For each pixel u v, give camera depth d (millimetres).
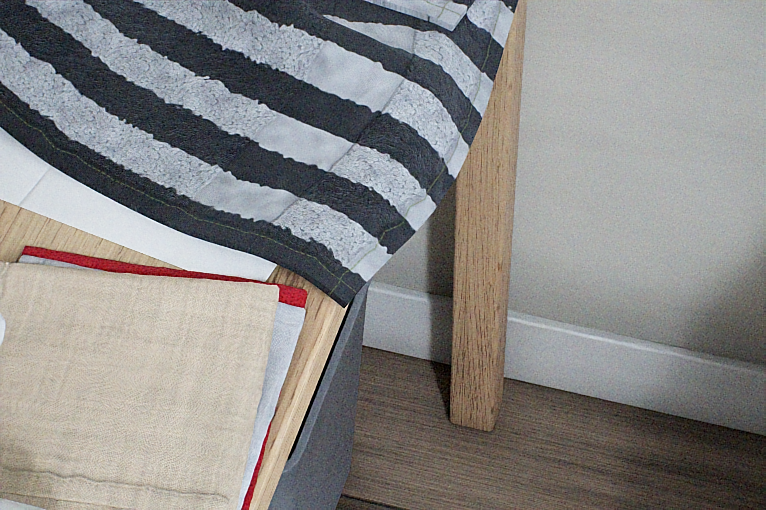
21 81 876
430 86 879
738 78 1378
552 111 1460
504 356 1647
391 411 1697
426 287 1672
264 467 742
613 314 1624
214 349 766
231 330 772
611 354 1648
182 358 763
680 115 1423
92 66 889
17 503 555
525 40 1412
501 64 1331
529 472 1650
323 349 792
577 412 1693
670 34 1365
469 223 1472
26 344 769
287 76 885
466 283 1529
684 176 1471
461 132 890
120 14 918
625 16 1365
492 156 1406
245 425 740
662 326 1617
